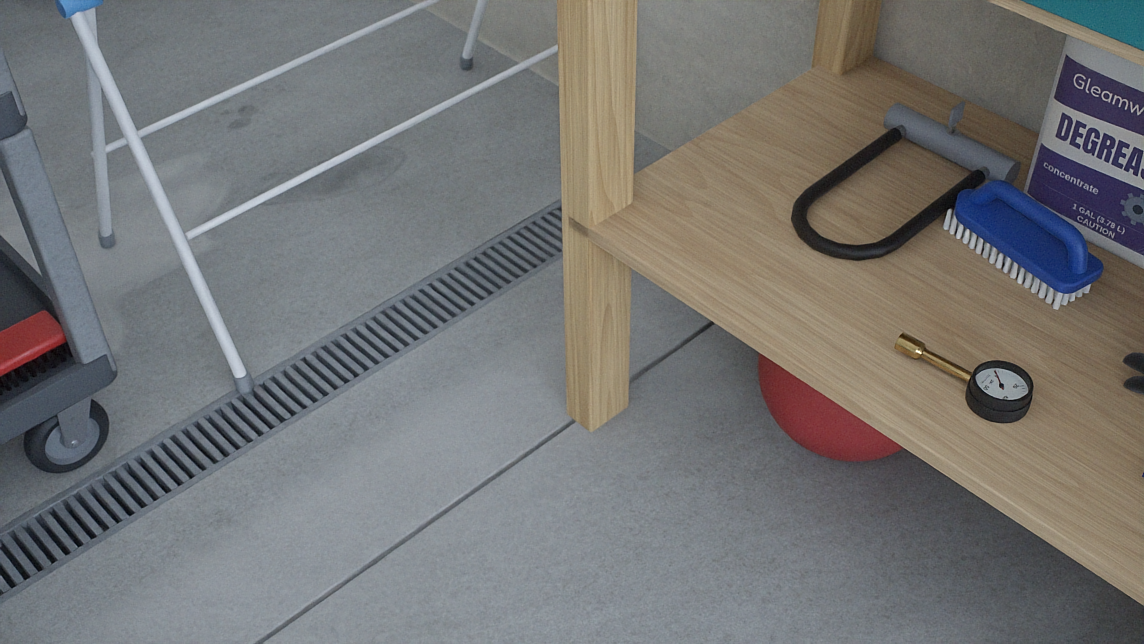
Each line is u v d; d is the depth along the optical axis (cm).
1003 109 150.9
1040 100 146.6
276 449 157.0
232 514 149.9
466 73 216.7
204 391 164.2
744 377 164.7
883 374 120.3
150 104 211.3
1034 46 143.8
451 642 137.1
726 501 150.3
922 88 154.5
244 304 175.9
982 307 126.7
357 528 148.2
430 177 196.0
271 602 141.0
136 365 167.7
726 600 140.4
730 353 167.9
